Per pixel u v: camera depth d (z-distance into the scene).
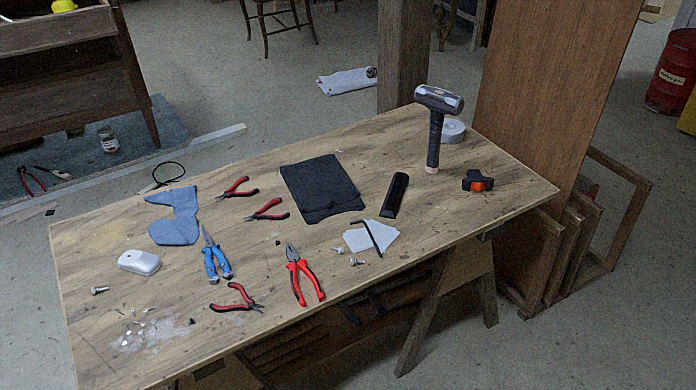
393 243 1.297
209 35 4.079
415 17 1.680
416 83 1.848
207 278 1.223
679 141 2.807
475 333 1.900
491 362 1.807
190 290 1.196
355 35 4.010
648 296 2.011
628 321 1.925
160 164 2.752
